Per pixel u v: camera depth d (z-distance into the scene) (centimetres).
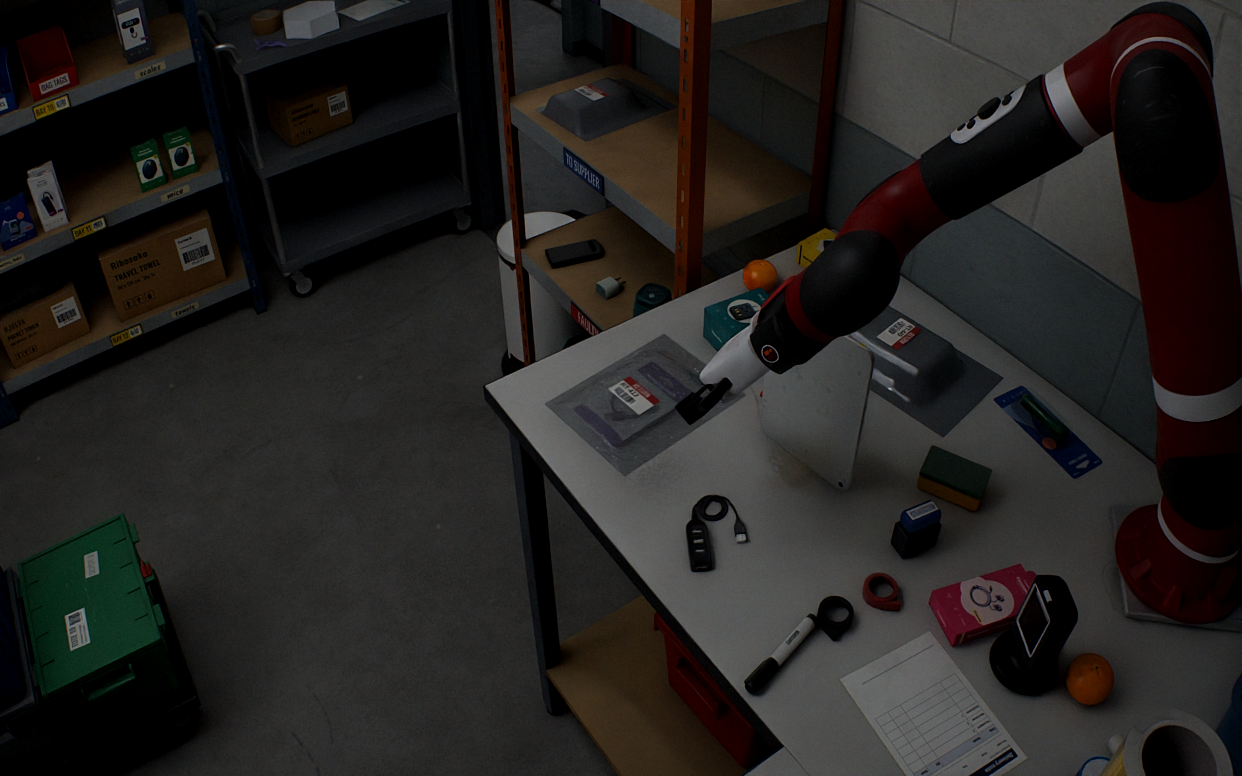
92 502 254.5
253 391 290.6
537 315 276.6
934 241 167.4
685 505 135.9
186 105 305.5
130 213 272.6
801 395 135.5
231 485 260.9
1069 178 137.3
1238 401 83.5
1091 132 93.2
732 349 117.4
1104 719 108.1
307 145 304.4
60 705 173.1
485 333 311.5
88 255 309.0
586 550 245.7
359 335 311.1
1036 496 136.2
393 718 208.6
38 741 174.0
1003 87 141.7
